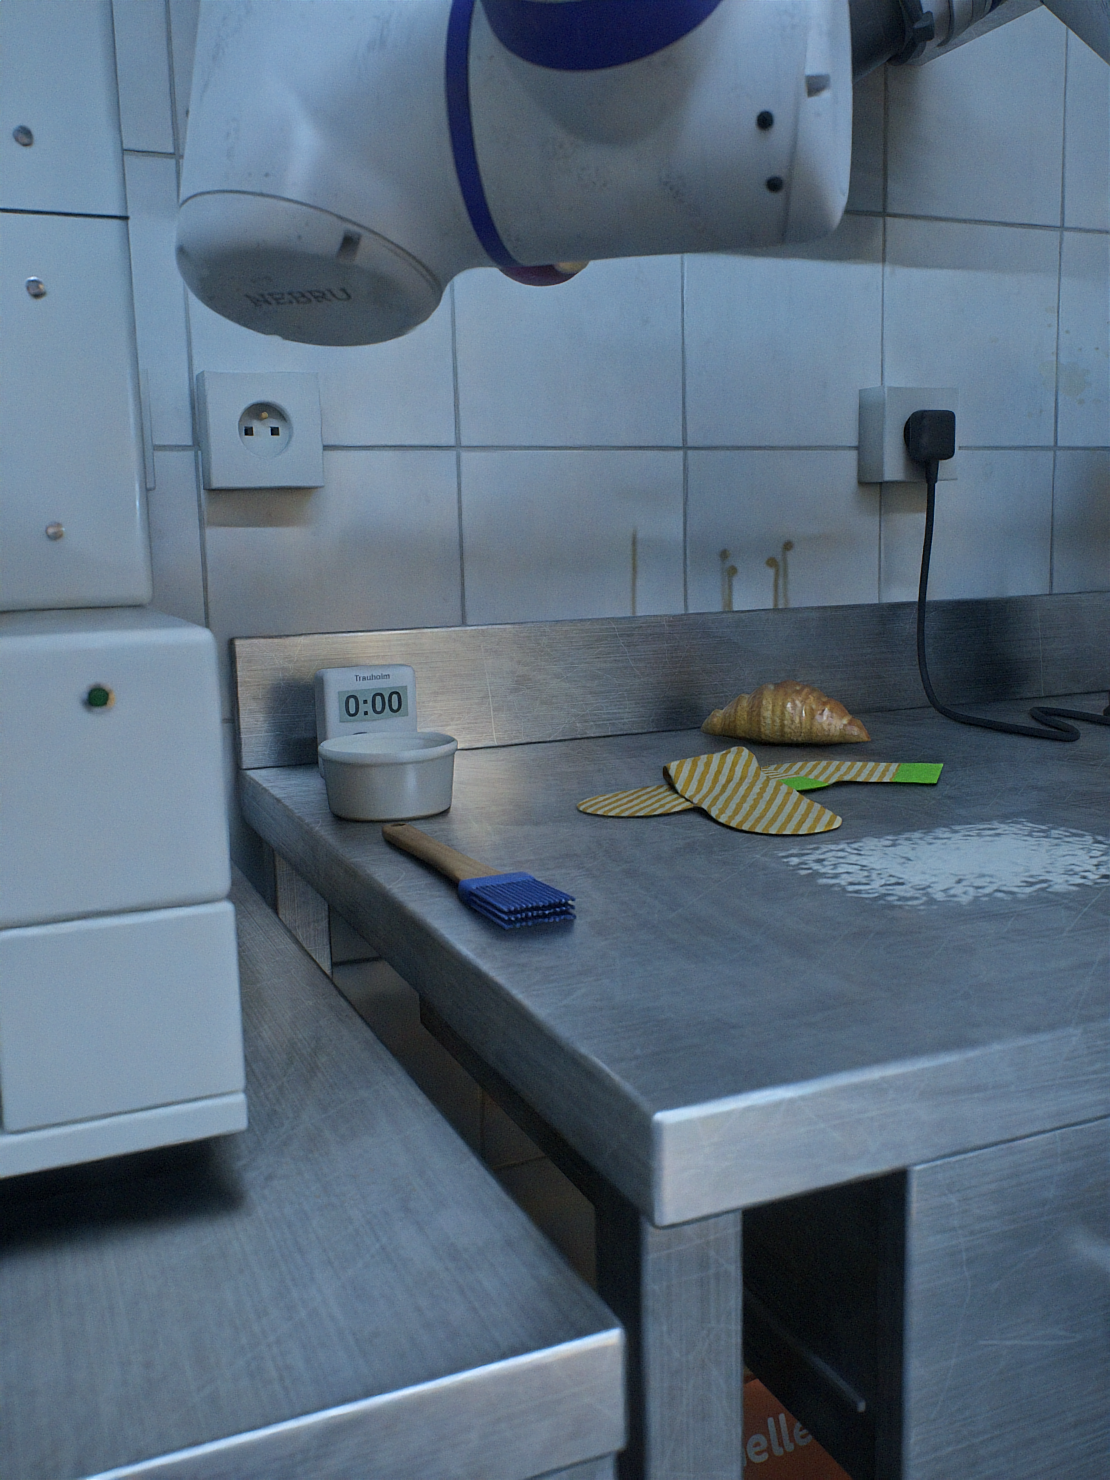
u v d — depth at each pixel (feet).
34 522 1.906
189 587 3.320
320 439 3.275
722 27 1.397
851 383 3.996
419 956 2.072
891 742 3.572
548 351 3.608
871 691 4.109
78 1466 1.109
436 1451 1.216
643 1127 1.384
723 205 1.512
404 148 1.542
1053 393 4.299
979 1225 1.607
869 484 4.068
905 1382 1.599
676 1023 1.605
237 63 1.582
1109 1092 1.609
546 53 1.385
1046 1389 1.688
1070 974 1.743
